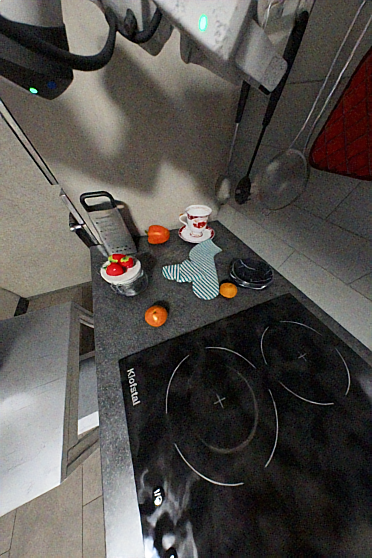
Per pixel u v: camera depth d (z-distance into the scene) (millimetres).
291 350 327
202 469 220
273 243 467
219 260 525
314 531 188
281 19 277
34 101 282
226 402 270
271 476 216
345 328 364
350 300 334
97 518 668
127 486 213
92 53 265
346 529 189
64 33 130
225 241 598
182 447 234
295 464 223
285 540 184
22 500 242
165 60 299
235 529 189
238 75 171
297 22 219
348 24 216
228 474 217
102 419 258
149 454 229
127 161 407
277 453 230
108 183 432
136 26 140
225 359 315
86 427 765
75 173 388
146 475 216
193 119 387
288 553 179
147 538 185
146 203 522
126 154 394
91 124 331
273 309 393
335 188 291
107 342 342
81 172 391
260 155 405
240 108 345
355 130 207
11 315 1192
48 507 686
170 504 200
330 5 224
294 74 287
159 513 196
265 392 279
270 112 293
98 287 446
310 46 256
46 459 270
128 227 572
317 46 249
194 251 550
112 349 333
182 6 97
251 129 403
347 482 212
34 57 122
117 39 263
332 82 249
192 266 479
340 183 282
